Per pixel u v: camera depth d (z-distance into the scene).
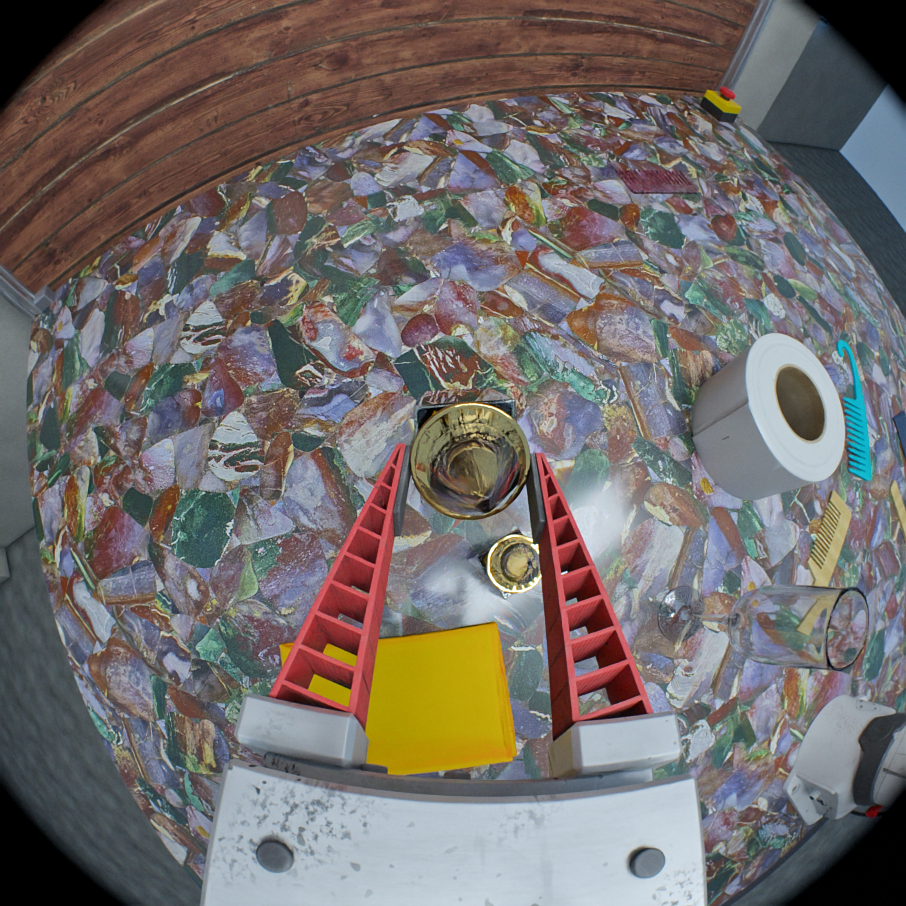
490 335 0.437
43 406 0.396
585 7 0.406
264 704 0.071
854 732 0.250
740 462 0.349
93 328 0.430
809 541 0.386
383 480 0.134
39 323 0.433
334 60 0.400
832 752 0.259
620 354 0.438
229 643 0.341
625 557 0.379
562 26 0.444
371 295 0.446
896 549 0.384
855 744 0.235
